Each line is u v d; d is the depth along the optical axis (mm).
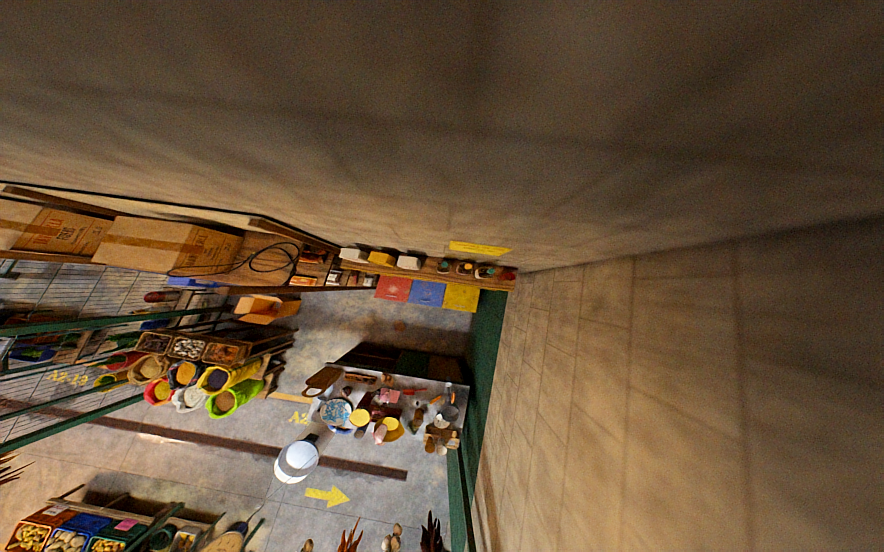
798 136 173
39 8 157
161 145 341
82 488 2327
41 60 205
